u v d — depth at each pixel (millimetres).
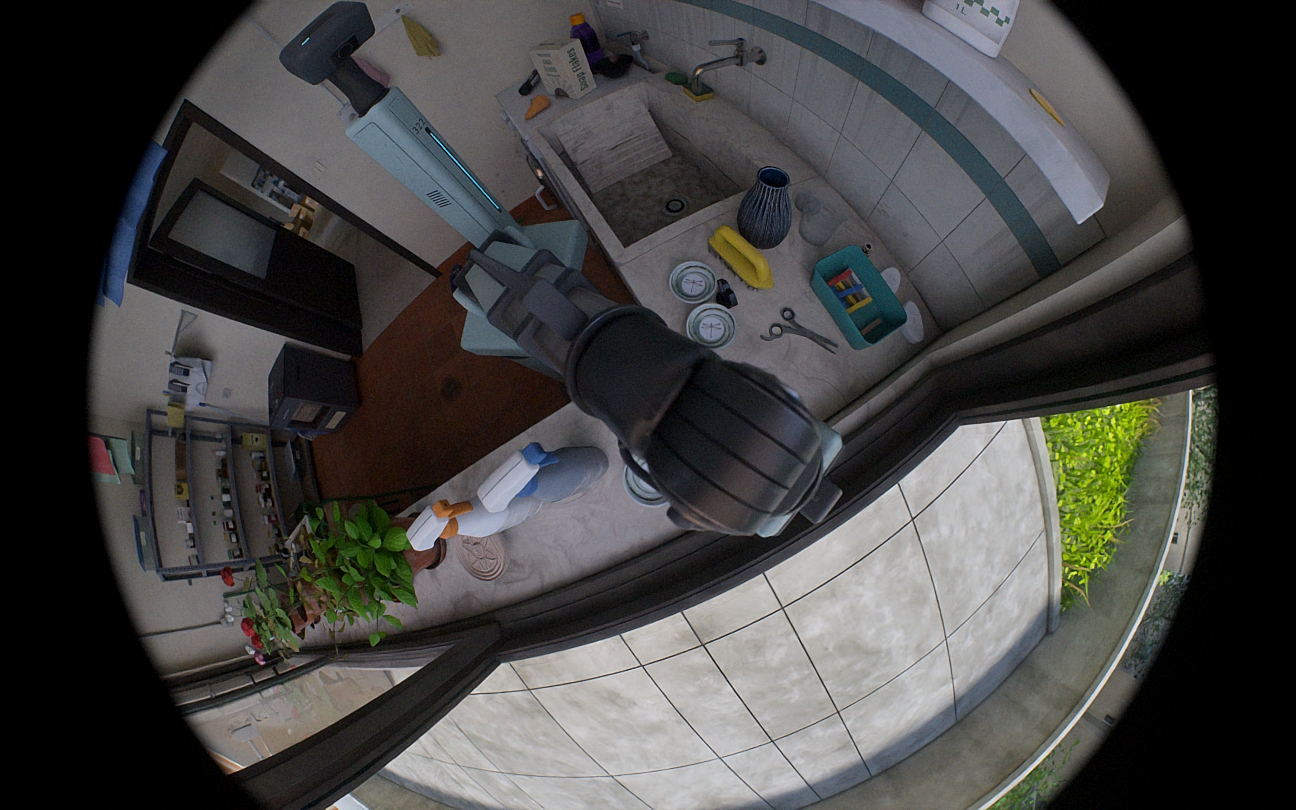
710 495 120
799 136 571
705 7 393
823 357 571
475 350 728
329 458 1886
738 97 634
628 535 512
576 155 884
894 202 460
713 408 125
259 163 358
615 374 167
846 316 513
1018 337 239
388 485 1717
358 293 2044
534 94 875
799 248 603
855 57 268
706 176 913
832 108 419
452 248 1714
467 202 514
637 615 398
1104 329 84
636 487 509
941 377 412
